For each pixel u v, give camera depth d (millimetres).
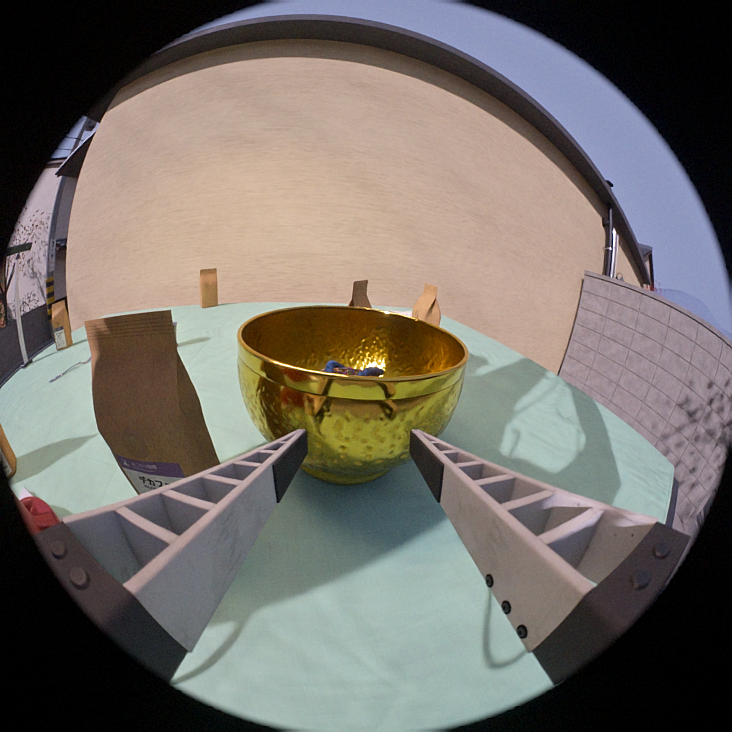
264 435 158
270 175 909
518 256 1506
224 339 532
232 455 218
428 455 84
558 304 1868
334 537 156
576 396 436
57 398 162
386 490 208
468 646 61
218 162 773
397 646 70
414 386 127
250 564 118
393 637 78
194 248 951
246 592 95
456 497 57
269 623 77
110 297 832
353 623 88
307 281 1221
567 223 1496
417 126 929
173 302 1025
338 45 450
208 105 525
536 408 374
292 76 577
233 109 612
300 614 90
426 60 582
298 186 981
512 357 655
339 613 95
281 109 710
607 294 1495
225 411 284
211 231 946
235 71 414
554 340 2065
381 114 855
